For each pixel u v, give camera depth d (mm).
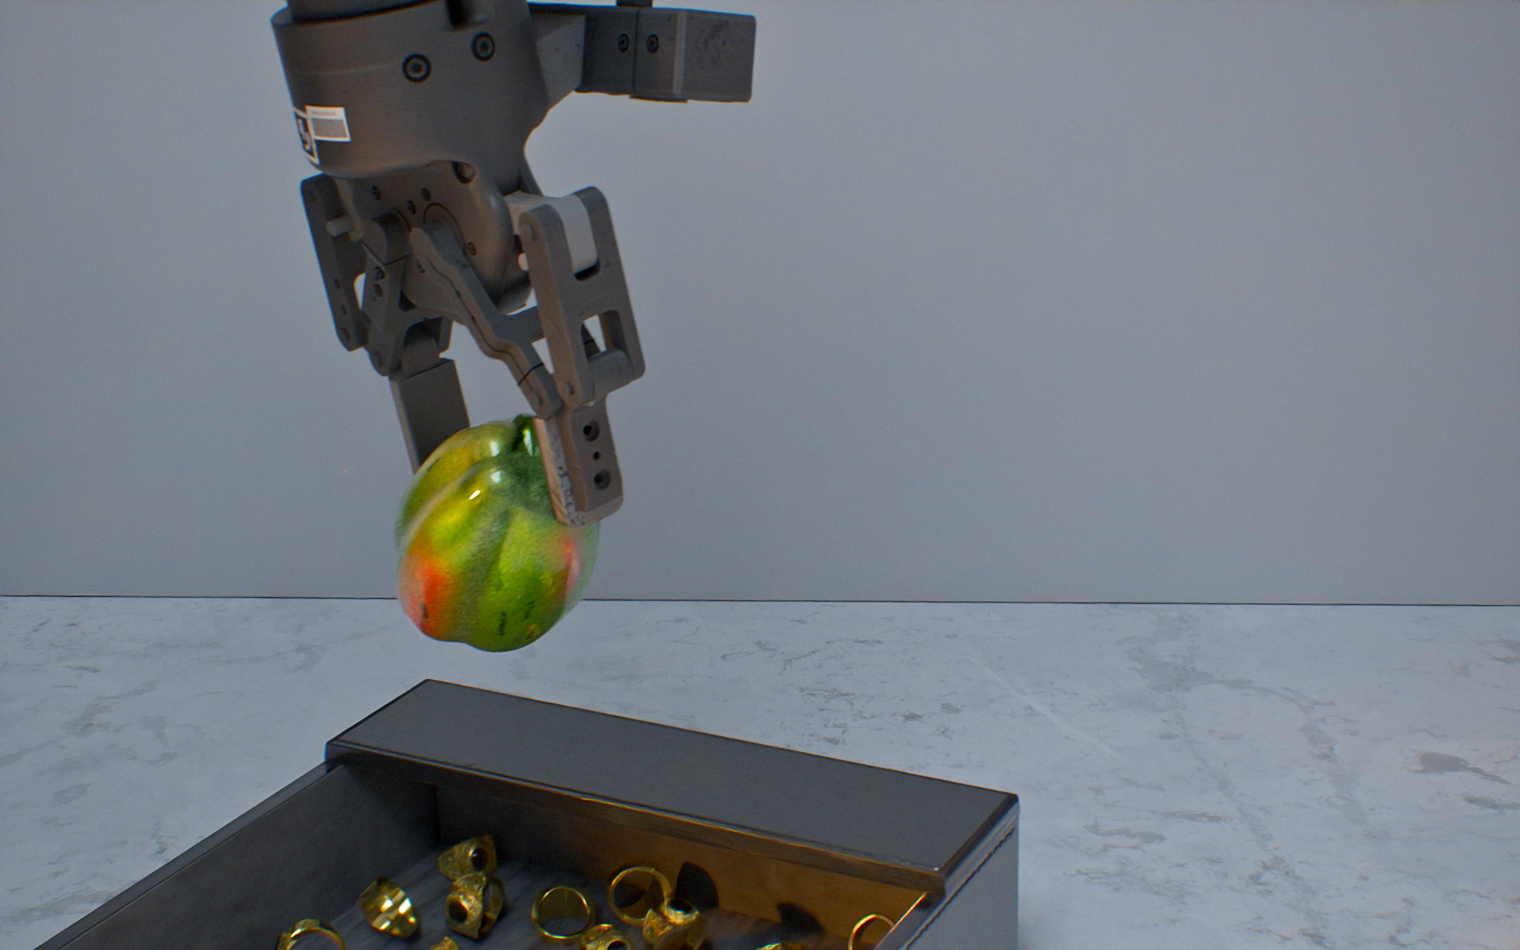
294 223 1233
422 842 994
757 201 1208
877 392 1235
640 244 1221
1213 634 1218
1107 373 1221
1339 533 1238
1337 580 1246
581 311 694
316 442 1270
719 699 1158
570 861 977
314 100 700
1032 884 976
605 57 737
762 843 854
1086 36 1168
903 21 1174
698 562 1273
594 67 742
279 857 908
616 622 1255
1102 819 1028
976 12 1169
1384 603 1248
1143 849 1002
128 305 1254
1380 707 1129
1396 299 1197
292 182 1226
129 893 842
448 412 798
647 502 1265
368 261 756
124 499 1290
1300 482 1231
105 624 1271
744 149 1200
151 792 1078
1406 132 1170
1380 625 1223
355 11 688
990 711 1137
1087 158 1187
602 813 883
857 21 1175
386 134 694
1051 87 1178
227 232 1237
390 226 738
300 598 1300
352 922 944
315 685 1187
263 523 1287
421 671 1200
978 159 1192
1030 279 1209
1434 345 1203
